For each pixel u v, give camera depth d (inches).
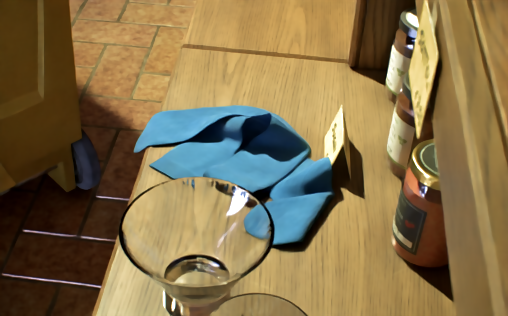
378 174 32.63
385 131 34.96
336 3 44.06
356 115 35.79
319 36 41.12
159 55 104.47
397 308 27.06
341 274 28.19
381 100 36.83
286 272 28.15
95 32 108.37
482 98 13.63
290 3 43.78
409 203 27.24
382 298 27.39
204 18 42.00
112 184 84.12
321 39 40.89
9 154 71.20
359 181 32.22
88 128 91.50
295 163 32.62
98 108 94.63
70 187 81.12
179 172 31.95
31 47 67.70
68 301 71.37
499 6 16.38
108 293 26.97
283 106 36.06
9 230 78.00
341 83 37.77
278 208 30.32
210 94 36.52
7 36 65.28
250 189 30.55
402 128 31.02
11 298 71.24
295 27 41.72
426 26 17.46
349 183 32.10
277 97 36.59
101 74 100.35
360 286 27.78
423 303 27.29
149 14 112.91
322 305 27.03
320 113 35.77
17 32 65.80
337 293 27.48
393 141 31.86
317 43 40.55
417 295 27.56
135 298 26.87
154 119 34.76
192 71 37.95
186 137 33.62
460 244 12.38
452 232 13.08
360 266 28.54
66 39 68.99
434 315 26.88
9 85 68.14
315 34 41.25
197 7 42.91
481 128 12.93
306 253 28.93
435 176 26.10
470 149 12.59
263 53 39.70
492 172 12.05
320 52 39.88
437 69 16.07
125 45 106.19
